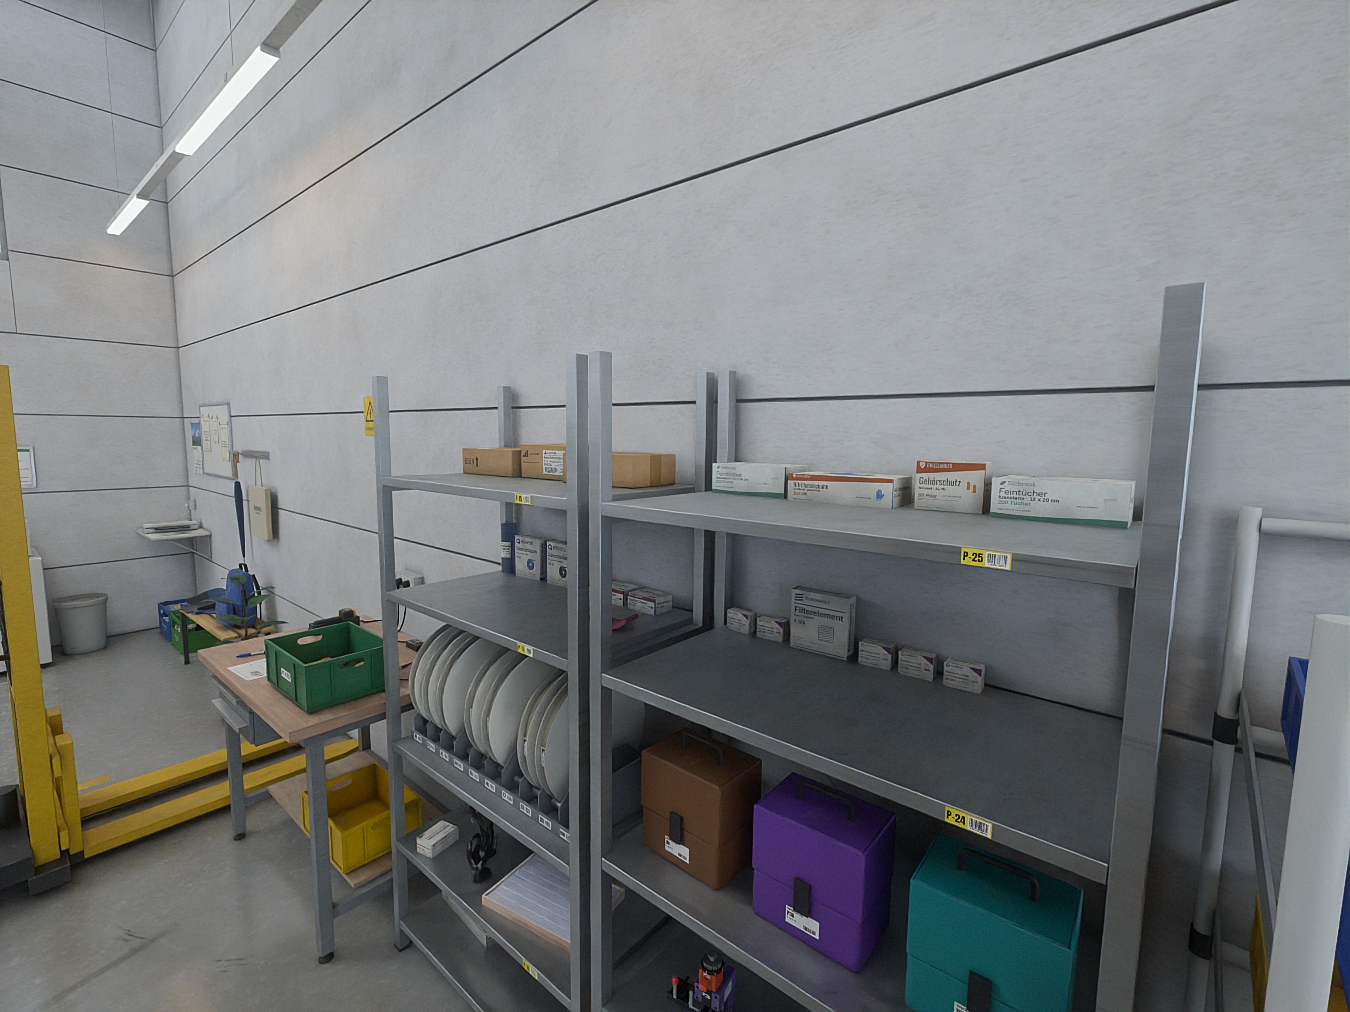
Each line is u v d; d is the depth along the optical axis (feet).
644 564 6.446
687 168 5.697
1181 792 3.686
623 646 5.135
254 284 13.541
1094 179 3.732
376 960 6.949
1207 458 3.494
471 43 7.709
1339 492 3.171
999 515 3.731
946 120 4.241
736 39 5.259
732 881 4.367
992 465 4.044
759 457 5.429
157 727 12.285
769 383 5.306
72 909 7.629
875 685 4.274
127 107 16.995
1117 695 3.856
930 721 3.744
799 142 4.992
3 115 15.286
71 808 8.221
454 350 8.502
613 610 6.004
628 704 5.943
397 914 7.045
